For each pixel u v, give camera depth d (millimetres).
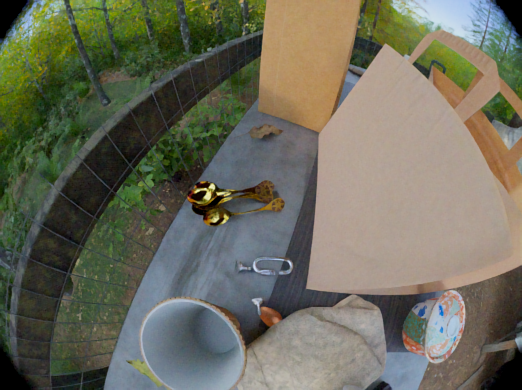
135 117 224
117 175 228
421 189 105
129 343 177
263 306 226
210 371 135
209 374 129
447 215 79
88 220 188
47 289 107
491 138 88
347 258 176
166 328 150
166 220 1193
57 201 132
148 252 1072
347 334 171
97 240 1076
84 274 918
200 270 250
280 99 385
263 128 397
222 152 367
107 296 872
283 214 298
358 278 146
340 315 197
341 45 240
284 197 314
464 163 68
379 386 137
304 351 172
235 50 397
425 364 139
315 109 362
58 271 133
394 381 138
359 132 220
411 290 212
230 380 106
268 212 300
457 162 74
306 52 280
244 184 327
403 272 100
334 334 175
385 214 139
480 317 593
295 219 294
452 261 63
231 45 374
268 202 294
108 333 732
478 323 568
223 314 131
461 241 63
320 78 306
